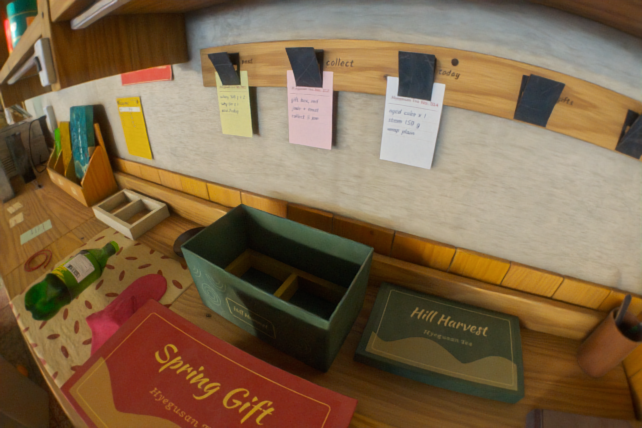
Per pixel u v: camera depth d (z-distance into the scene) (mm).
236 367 195
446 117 294
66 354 276
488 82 238
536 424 201
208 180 540
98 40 255
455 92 260
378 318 352
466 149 301
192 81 429
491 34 224
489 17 215
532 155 264
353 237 432
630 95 171
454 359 291
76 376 160
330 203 433
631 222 224
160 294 398
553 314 306
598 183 233
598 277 278
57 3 168
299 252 405
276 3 303
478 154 296
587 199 249
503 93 236
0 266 392
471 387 259
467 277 373
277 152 428
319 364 299
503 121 264
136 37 304
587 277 287
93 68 264
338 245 359
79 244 491
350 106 340
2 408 462
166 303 387
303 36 315
